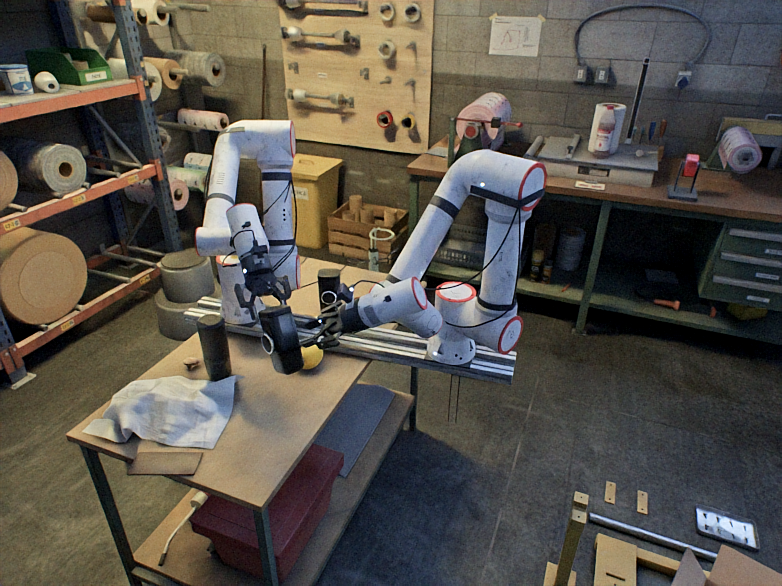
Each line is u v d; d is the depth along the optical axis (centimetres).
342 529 187.5
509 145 352.8
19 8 303.4
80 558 200.4
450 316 157.9
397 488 227.5
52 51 309.5
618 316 343.5
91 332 322.6
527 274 352.0
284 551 155.5
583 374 293.5
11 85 265.1
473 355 167.9
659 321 339.1
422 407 269.7
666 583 194.5
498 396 277.3
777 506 223.4
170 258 311.8
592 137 305.0
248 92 425.4
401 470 235.6
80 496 223.4
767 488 230.9
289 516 163.0
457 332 161.2
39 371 291.4
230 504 166.3
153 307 346.9
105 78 304.2
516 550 204.1
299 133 422.2
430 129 383.8
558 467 238.2
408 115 375.0
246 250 139.6
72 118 343.1
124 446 142.1
